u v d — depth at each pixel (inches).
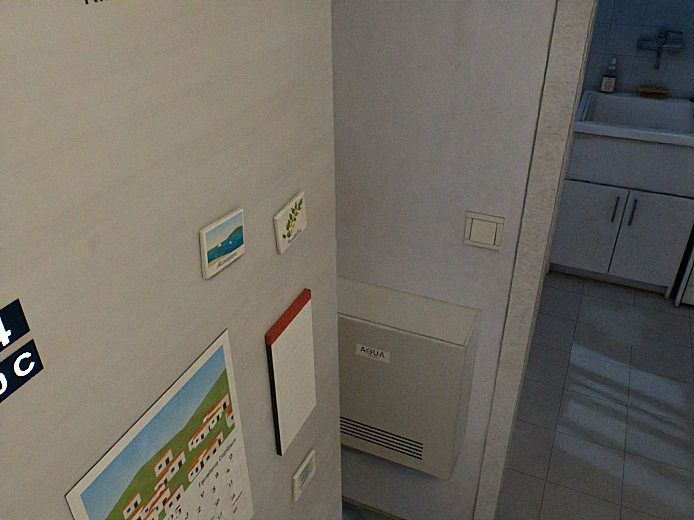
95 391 16.64
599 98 125.67
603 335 111.30
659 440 90.29
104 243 15.79
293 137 24.20
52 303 14.60
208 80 18.39
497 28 45.30
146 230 17.20
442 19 46.64
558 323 114.51
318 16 24.02
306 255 27.74
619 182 113.42
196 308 20.36
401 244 58.51
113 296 16.52
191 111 17.95
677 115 121.15
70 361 15.55
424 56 48.63
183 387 20.52
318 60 24.81
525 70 45.92
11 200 12.98
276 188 23.78
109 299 16.40
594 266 122.92
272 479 29.55
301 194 25.46
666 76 121.46
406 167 54.20
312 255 28.37
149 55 15.88
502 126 48.75
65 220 14.44
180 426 20.85
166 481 20.76
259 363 25.60
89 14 13.85
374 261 60.90
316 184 27.14
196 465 22.41
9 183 12.85
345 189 58.11
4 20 11.99
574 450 88.93
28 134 13.03
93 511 17.53
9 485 14.55
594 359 105.76
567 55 43.83
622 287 124.32
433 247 57.14
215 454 23.58
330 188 28.69
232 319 22.73
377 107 52.53
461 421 61.64
